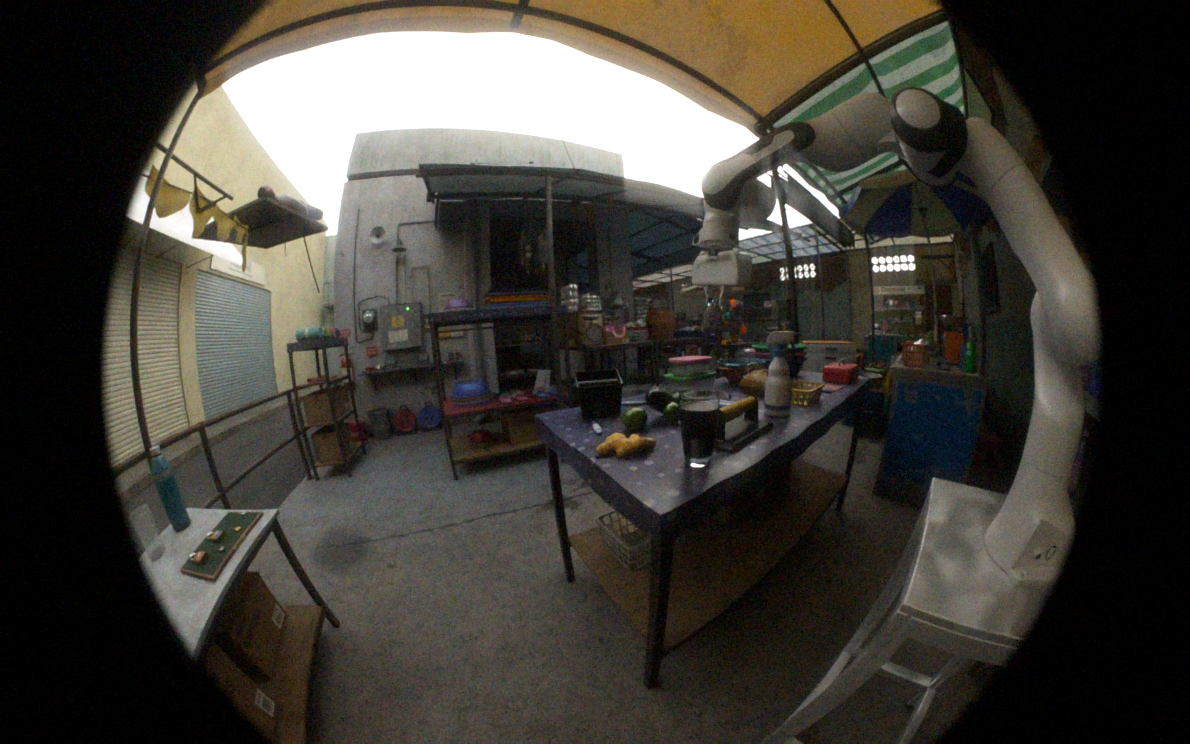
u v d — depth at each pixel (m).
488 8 0.502
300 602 0.540
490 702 0.447
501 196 2.814
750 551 0.828
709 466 0.510
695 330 3.924
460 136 2.943
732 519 1.004
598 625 0.799
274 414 3.703
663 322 2.917
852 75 0.723
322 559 0.859
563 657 0.657
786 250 1.510
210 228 0.682
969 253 1.802
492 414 3.463
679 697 0.475
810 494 1.074
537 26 0.675
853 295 5.531
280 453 1.998
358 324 2.710
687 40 0.778
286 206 1.261
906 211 1.562
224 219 0.651
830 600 0.668
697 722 0.374
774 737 0.206
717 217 0.558
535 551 1.228
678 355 5.021
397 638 0.601
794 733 0.175
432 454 2.411
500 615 0.825
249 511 0.417
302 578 0.489
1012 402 0.704
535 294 2.235
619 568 0.844
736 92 1.138
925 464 0.909
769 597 0.794
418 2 0.335
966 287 2.323
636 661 0.633
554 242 5.973
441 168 1.593
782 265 7.232
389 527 1.279
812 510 0.959
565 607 0.888
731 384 1.219
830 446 1.952
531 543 1.288
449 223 3.116
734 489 0.477
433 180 1.869
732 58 0.859
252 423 2.891
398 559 1.040
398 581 0.897
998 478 0.628
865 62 0.569
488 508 1.596
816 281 6.398
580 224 4.032
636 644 0.703
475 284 3.127
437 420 3.140
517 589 0.974
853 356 2.945
